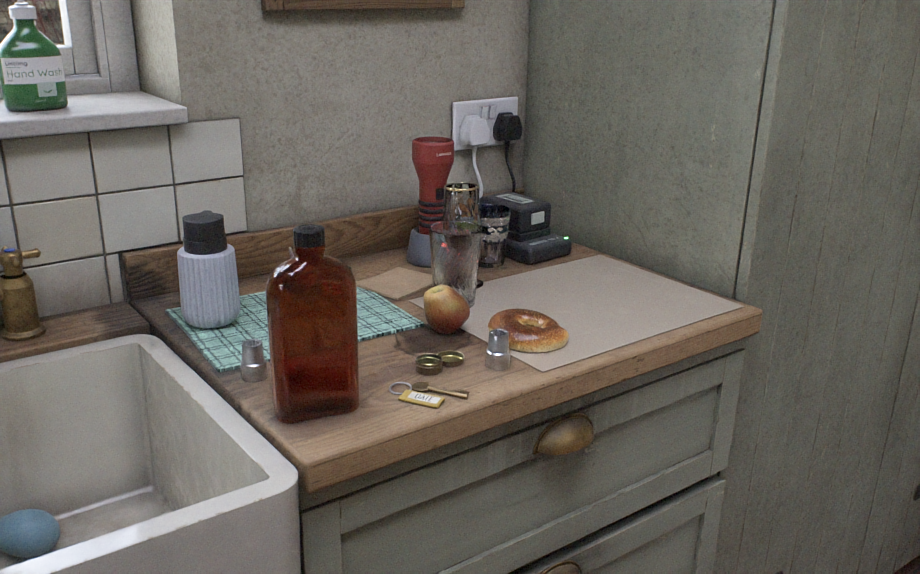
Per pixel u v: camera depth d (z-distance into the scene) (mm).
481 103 1563
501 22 1548
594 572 1285
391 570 1031
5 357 1107
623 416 1200
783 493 1594
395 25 1424
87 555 751
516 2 1555
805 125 1286
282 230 1392
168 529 787
